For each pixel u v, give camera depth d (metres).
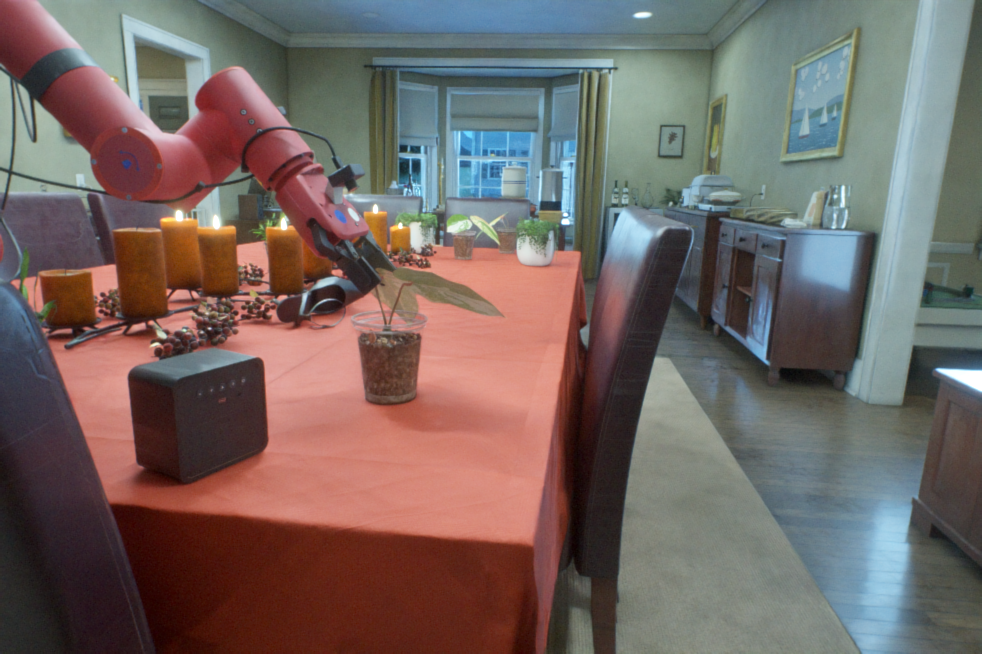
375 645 0.525
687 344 4.435
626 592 1.664
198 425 0.574
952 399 1.908
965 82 4.139
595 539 1.098
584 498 1.089
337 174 0.796
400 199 3.090
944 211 4.323
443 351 1.065
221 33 6.099
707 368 3.839
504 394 0.850
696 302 4.908
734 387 3.475
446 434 0.708
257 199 6.299
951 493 1.895
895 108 3.148
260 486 0.573
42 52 0.677
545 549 0.722
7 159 3.802
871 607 1.638
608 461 1.064
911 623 1.580
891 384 3.224
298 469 0.611
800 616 1.587
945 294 3.950
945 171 4.268
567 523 1.081
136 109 0.719
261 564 0.527
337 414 0.761
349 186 0.808
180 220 1.389
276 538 0.521
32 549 0.349
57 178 4.188
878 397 3.246
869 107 3.414
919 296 3.124
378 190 7.448
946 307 3.465
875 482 2.359
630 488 2.248
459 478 0.601
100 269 1.907
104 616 0.403
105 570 0.402
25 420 0.336
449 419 0.754
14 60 0.677
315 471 0.608
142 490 0.559
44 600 0.363
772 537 1.950
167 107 7.840
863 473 2.433
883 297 3.143
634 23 6.575
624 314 1.020
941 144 2.958
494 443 0.685
